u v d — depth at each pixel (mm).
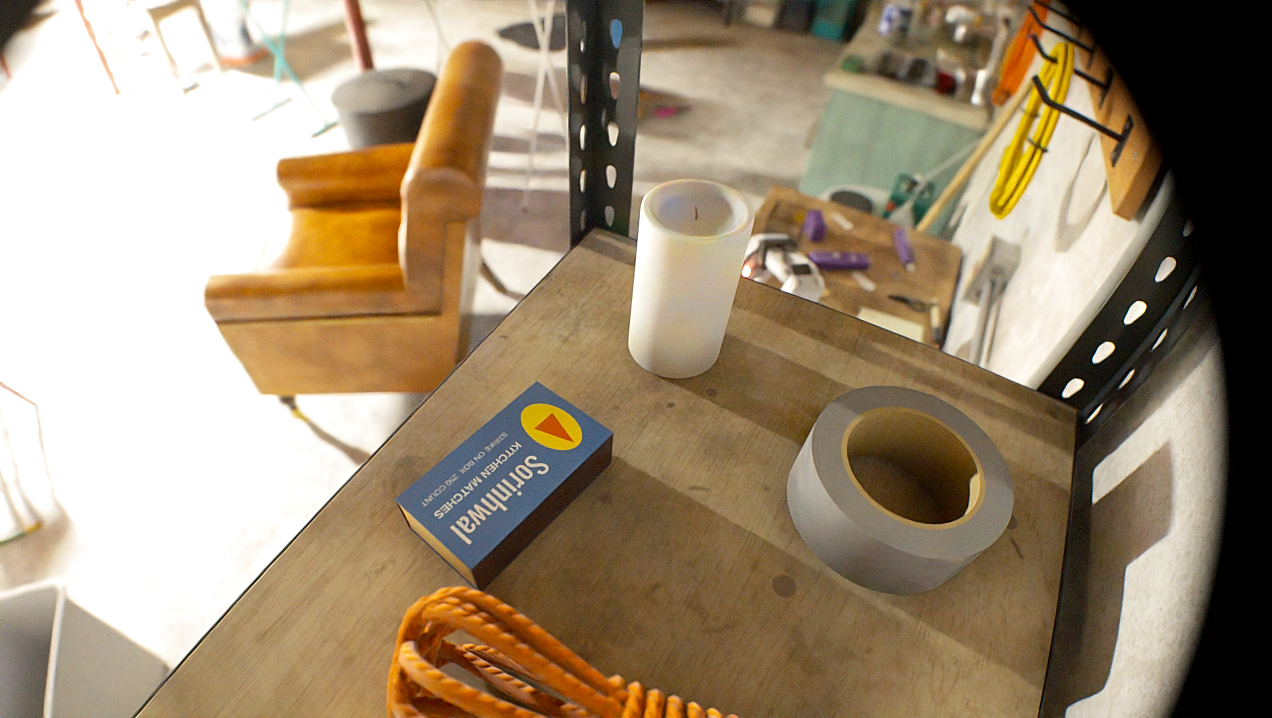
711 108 3497
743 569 333
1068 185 667
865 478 364
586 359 434
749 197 2899
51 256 2933
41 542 1882
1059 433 378
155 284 2699
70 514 1947
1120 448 337
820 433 328
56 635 1177
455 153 1321
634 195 2936
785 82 3728
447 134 1364
